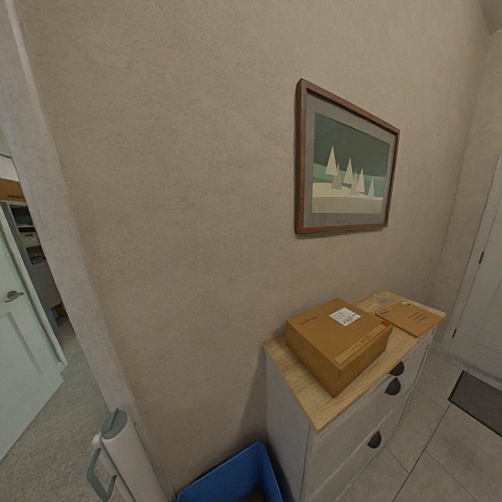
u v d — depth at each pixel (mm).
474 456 769
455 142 1032
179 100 322
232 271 467
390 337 564
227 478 597
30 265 1569
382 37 534
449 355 1379
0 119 217
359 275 783
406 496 669
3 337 884
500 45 937
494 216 1073
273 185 467
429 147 863
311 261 604
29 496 674
